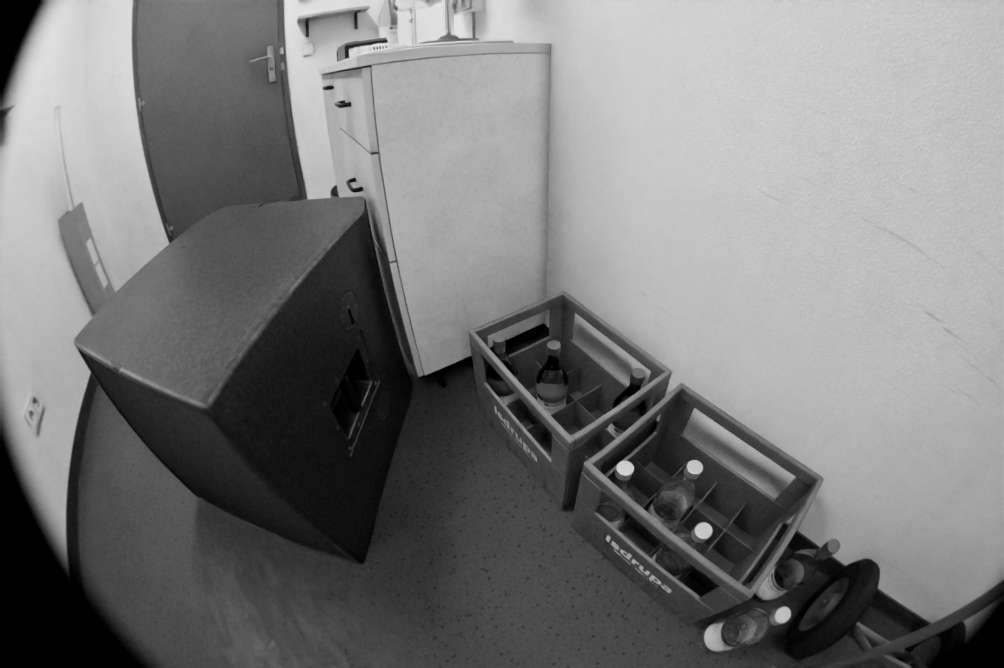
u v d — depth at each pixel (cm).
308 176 202.2
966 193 25.4
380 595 54.6
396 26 122.2
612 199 82.6
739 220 58.8
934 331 33.0
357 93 67.5
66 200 68.7
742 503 65.6
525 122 87.2
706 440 78.7
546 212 103.7
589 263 96.3
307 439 50.7
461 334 104.1
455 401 104.8
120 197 119.5
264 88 160.5
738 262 61.3
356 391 76.4
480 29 102.3
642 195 75.2
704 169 61.4
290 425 46.7
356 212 74.2
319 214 74.0
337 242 64.6
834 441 50.5
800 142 45.4
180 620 26.4
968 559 18.2
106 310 39.9
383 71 62.7
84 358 32.8
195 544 48.5
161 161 133.2
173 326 40.0
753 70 47.2
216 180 163.0
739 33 46.3
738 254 60.9
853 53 33.3
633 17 60.7
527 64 80.2
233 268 54.9
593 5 66.8
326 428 57.3
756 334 61.7
